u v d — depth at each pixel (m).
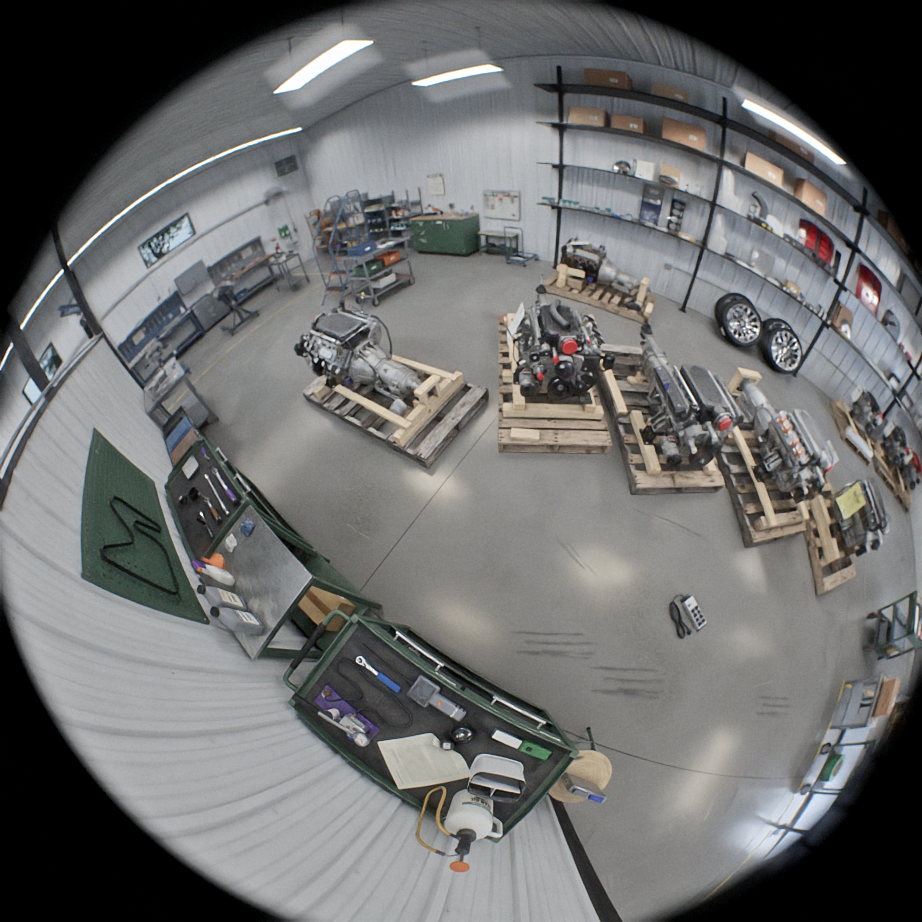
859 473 1.872
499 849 0.451
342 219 5.970
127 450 1.130
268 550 1.126
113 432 1.034
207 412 2.898
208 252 4.162
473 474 2.327
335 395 2.943
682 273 3.486
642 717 1.277
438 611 1.796
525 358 2.055
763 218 1.589
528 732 0.742
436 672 0.907
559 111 1.938
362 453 2.514
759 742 0.850
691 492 2.081
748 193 1.597
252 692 0.720
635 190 2.787
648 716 1.272
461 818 0.447
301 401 2.988
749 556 1.728
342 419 2.707
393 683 0.848
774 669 1.173
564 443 2.264
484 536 2.055
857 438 1.949
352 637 0.951
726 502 2.007
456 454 2.438
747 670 1.255
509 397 2.748
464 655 1.636
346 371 2.578
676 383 1.803
